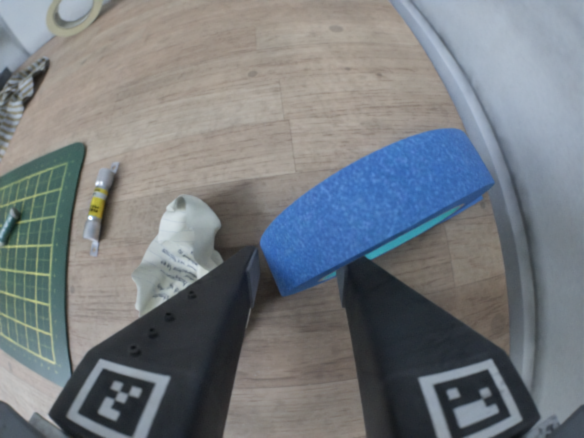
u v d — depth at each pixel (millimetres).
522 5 84
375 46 201
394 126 178
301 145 178
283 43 207
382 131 177
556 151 116
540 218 147
